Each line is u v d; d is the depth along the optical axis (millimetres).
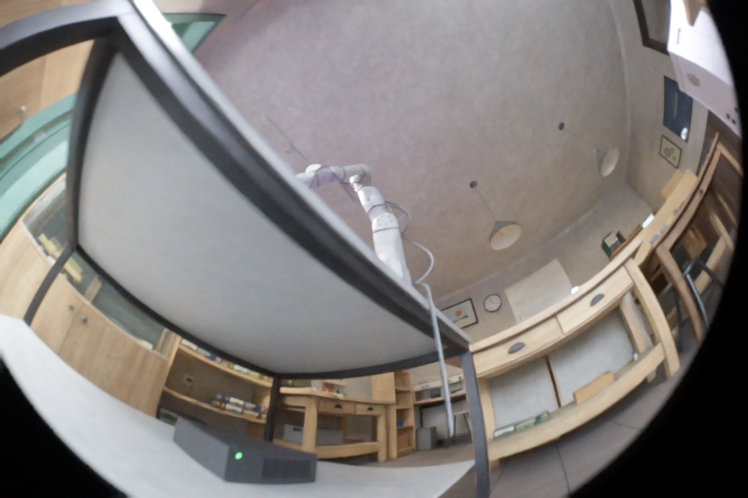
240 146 337
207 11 1114
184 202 419
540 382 741
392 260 695
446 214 2665
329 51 1825
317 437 1066
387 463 1003
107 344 563
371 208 985
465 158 2285
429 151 2261
